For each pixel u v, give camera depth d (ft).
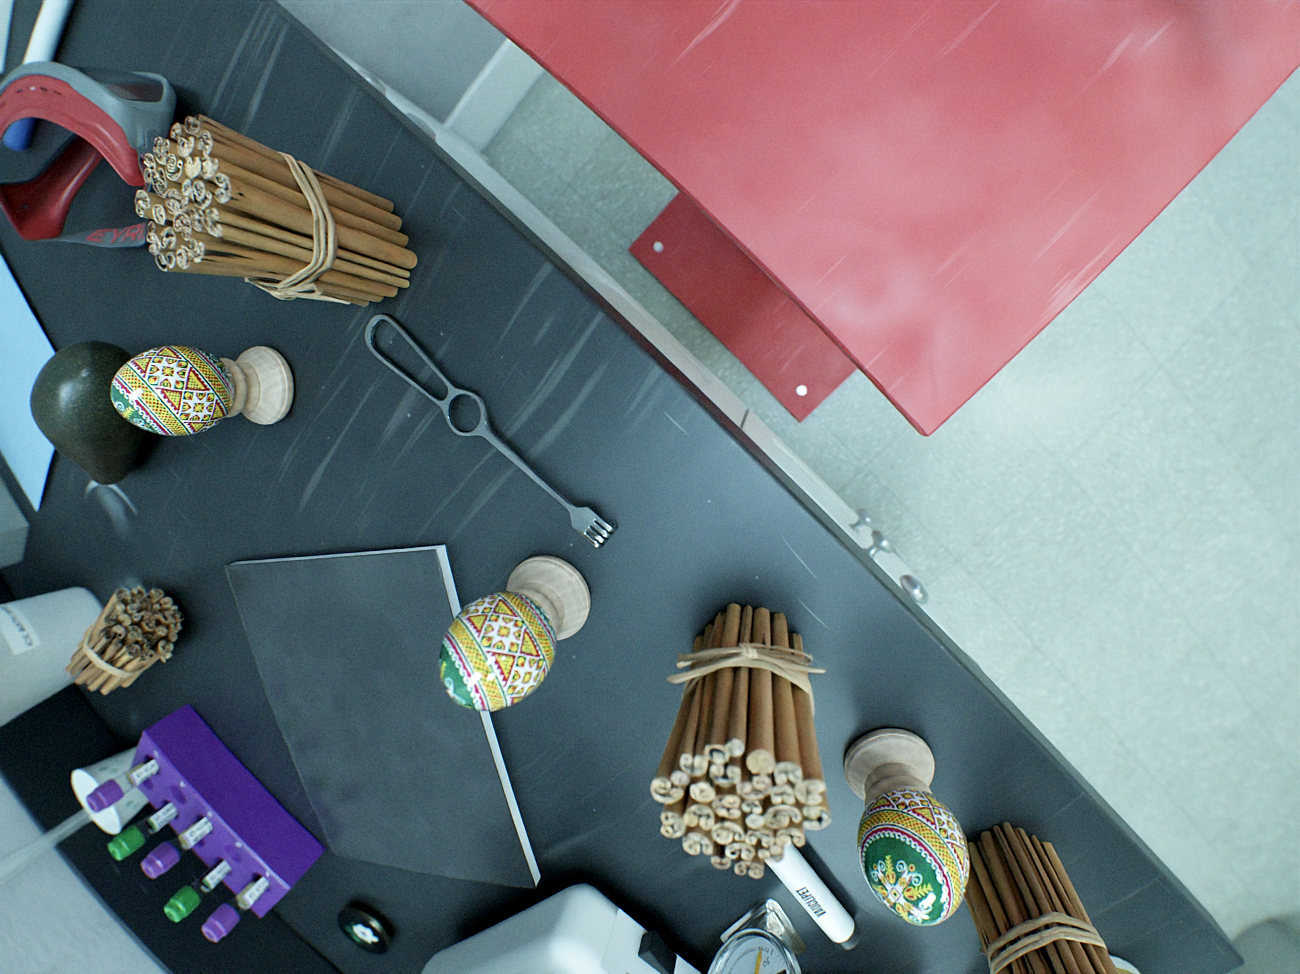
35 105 0.619
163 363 0.642
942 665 0.731
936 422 0.794
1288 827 3.345
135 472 0.996
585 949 0.770
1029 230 0.716
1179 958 0.738
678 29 0.756
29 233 0.797
